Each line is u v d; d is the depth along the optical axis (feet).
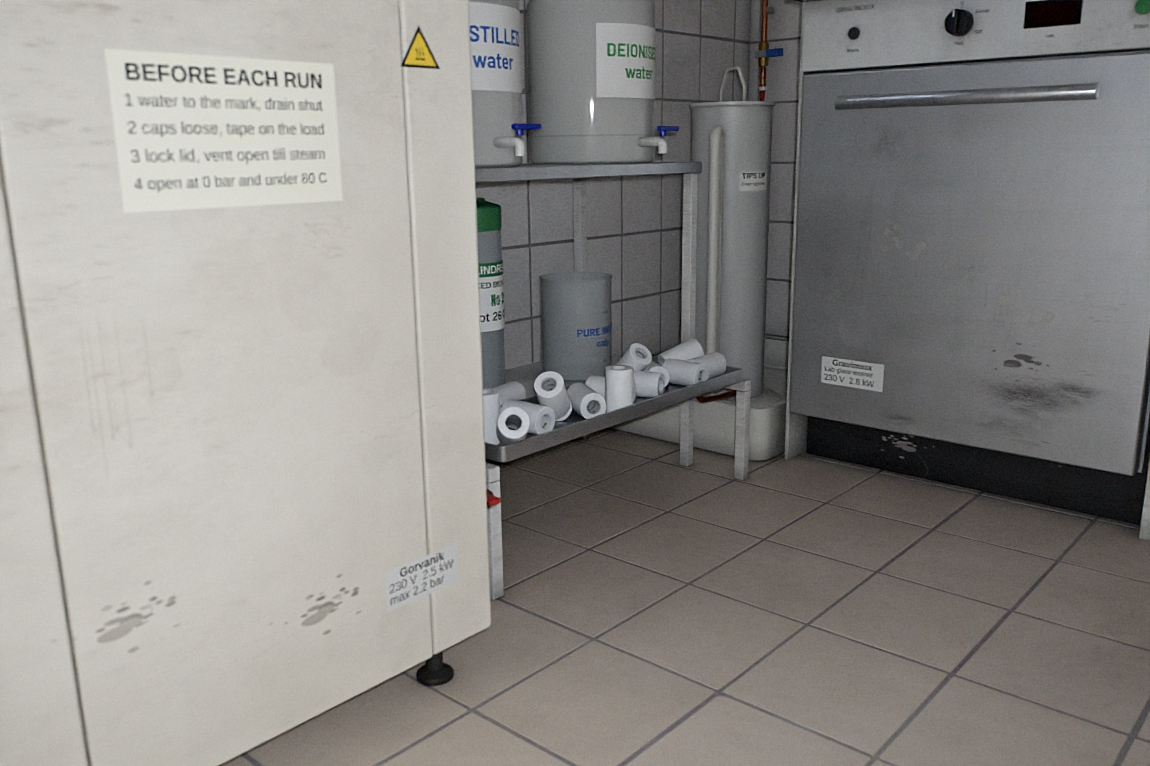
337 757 3.215
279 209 2.738
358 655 3.194
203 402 2.649
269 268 2.741
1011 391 5.122
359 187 2.930
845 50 5.388
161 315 2.525
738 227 6.605
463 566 3.505
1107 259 4.703
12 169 2.212
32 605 2.386
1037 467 5.376
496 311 5.076
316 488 2.972
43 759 2.461
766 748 3.233
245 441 2.764
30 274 2.273
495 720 3.417
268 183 2.699
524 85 6.160
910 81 5.180
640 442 6.634
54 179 2.282
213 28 2.518
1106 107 4.587
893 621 4.085
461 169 3.224
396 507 3.225
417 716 3.443
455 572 3.476
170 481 2.610
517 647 3.914
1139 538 4.908
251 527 2.819
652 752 3.219
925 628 4.022
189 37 2.474
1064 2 4.620
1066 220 4.793
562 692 3.584
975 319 5.180
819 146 5.596
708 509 5.386
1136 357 4.697
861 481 5.808
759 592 4.371
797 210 5.769
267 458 2.826
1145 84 4.465
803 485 5.745
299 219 2.791
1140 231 4.587
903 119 5.242
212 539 2.730
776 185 8.096
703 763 3.158
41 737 2.449
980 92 4.769
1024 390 5.077
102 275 2.397
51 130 2.262
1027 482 5.427
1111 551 4.757
